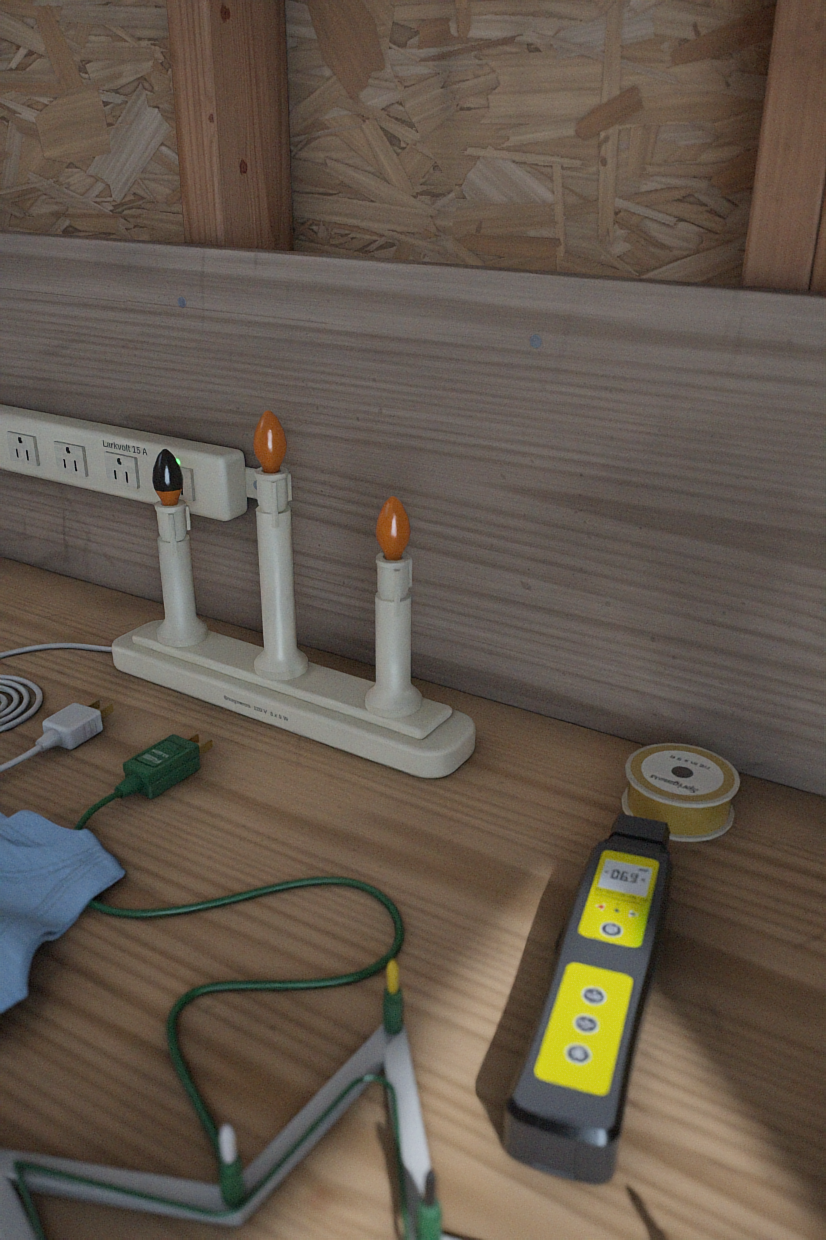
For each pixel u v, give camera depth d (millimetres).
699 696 682
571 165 710
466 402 692
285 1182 418
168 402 831
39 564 992
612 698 716
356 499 769
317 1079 464
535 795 663
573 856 608
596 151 698
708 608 656
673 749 663
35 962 527
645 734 713
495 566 727
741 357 591
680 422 623
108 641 856
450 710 703
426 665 791
